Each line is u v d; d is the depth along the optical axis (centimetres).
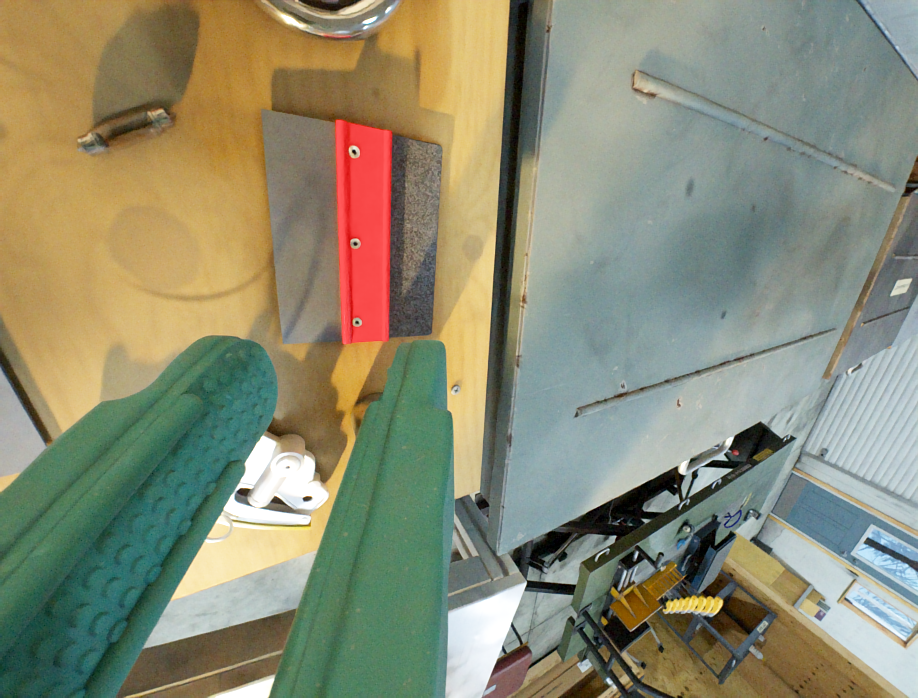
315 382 17.5
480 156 17.4
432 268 18.0
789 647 295.3
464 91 15.9
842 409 449.2
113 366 13.2
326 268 15.4
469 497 50.0
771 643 309.2
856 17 28.2
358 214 15.0
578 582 139.6
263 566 20.0
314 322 16.0
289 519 18.6
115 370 13.3
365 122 14.4
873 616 453.6
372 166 14.6
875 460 424.6
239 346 7.7
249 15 11.5
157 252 12.7
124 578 5.0
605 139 20.0
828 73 29.0
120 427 5.3
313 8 11.3
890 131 40.5
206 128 12.1
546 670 278.4
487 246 19.5
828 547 485.5
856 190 41.1
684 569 187.9
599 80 18.4
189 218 12.8
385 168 14.8
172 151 11.8
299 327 15.8
